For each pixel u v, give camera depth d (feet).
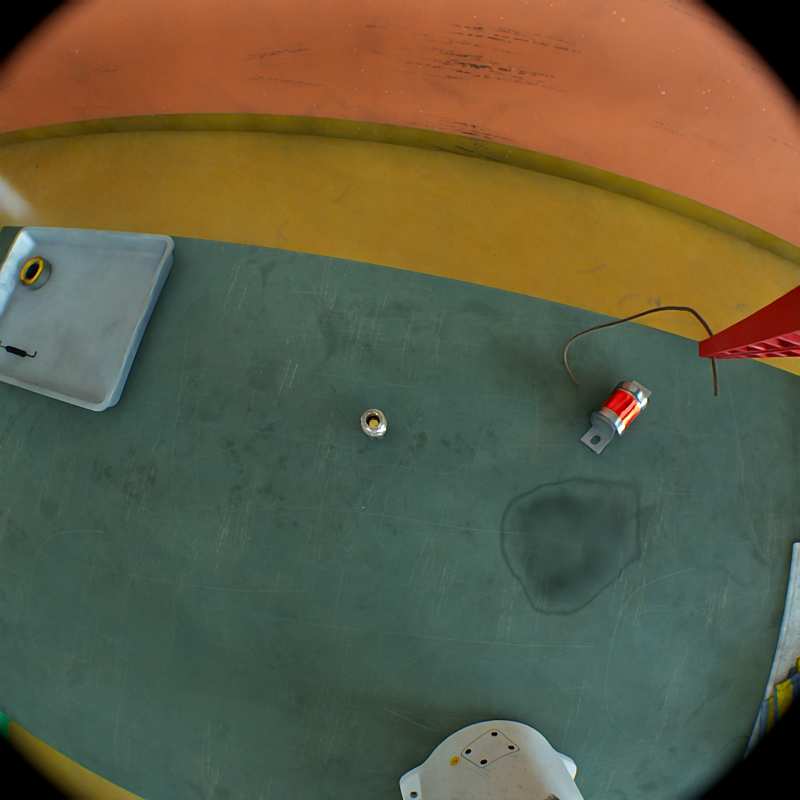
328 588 1.323
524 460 1.421
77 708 1.184
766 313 0.533
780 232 4.293
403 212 4.816
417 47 3.689
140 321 1.476
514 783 0.867
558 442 1.435
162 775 1.124
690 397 1.466
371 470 1.424
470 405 1.477
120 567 1.341
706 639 1.217
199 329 1.578
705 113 3.315
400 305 1.584
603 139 4.181
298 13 3.465
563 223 4.757
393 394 1.493
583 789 1.089
